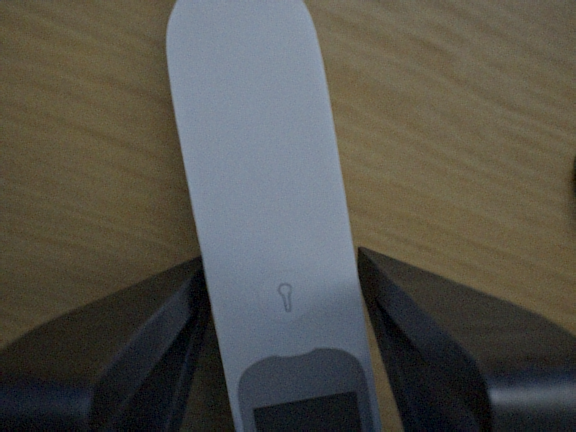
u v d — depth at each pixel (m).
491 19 0.136
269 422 0.127
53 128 0.139
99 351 0.078
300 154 0.117
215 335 0.166
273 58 0.114
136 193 0.147
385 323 0.123
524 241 0.160
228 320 0.122
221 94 0.115
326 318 0.122
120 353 0.078
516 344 0.077
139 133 0.141
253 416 0.127
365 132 0.145
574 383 0.070
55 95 0.136
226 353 0.123
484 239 0.159
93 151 0.142
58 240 0.151
